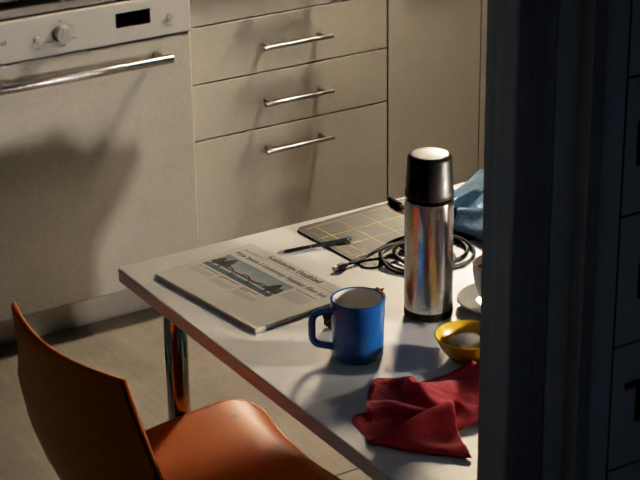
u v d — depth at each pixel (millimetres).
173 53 4348
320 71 4623
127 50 4280
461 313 2852
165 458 2997
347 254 3068
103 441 2586
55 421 2699
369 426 2512
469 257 3056
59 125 4249
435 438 2462
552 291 1464
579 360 1482
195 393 4211
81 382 2559
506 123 1395
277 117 4598
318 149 4697
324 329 2807
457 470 2402
